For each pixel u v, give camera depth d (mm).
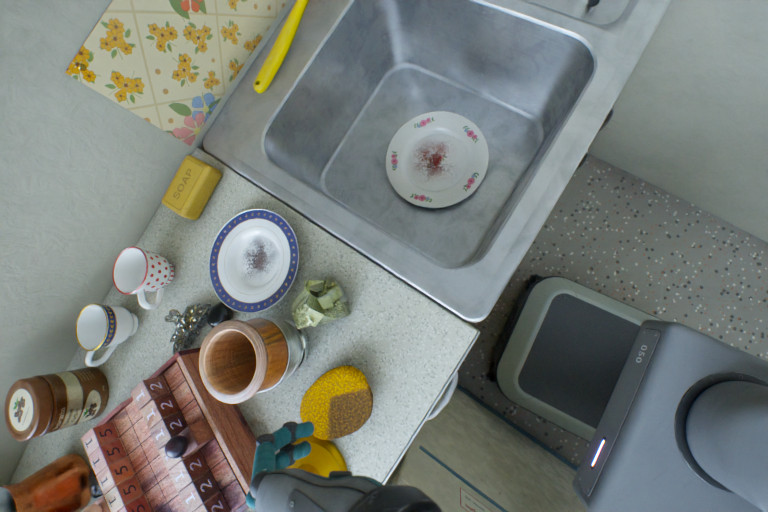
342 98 545
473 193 539
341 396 333
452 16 450
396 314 360
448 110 572
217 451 332
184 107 416
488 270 349
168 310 428
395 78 606
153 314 433
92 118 333
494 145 544
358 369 360
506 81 502
